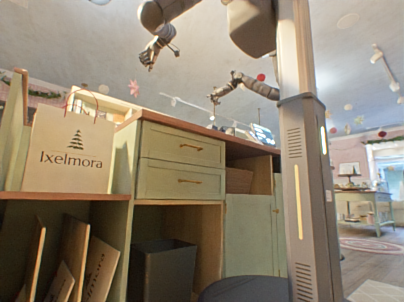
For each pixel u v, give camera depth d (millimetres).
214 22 2522
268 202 1240
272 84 3858
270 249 1198
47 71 3622
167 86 4020
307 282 551
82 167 765
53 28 2673
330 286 537
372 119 5386
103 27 2638
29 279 670
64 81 3932
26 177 657
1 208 726
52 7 2371
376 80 3647
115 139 965
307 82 671
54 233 1028
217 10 2359
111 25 2603
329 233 578
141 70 3526
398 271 1815
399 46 2837
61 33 2753
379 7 2275
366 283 1523
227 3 864
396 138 5784
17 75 564
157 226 1384
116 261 708
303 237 576
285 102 676
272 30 843
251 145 1173
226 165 1649
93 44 2941
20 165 982
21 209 962
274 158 1427
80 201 1119
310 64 719
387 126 5858
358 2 2223
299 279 566
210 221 1056
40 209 1007
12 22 2594
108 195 671
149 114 784
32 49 3075
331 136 6905
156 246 1022
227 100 4537
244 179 1323
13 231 935
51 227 1024
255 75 3589
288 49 716
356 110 4875
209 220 1063
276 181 1329
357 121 4430
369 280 1582
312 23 2502
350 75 3521
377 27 2537
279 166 1390
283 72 716
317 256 549
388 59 3102
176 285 861
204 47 2947
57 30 2704
